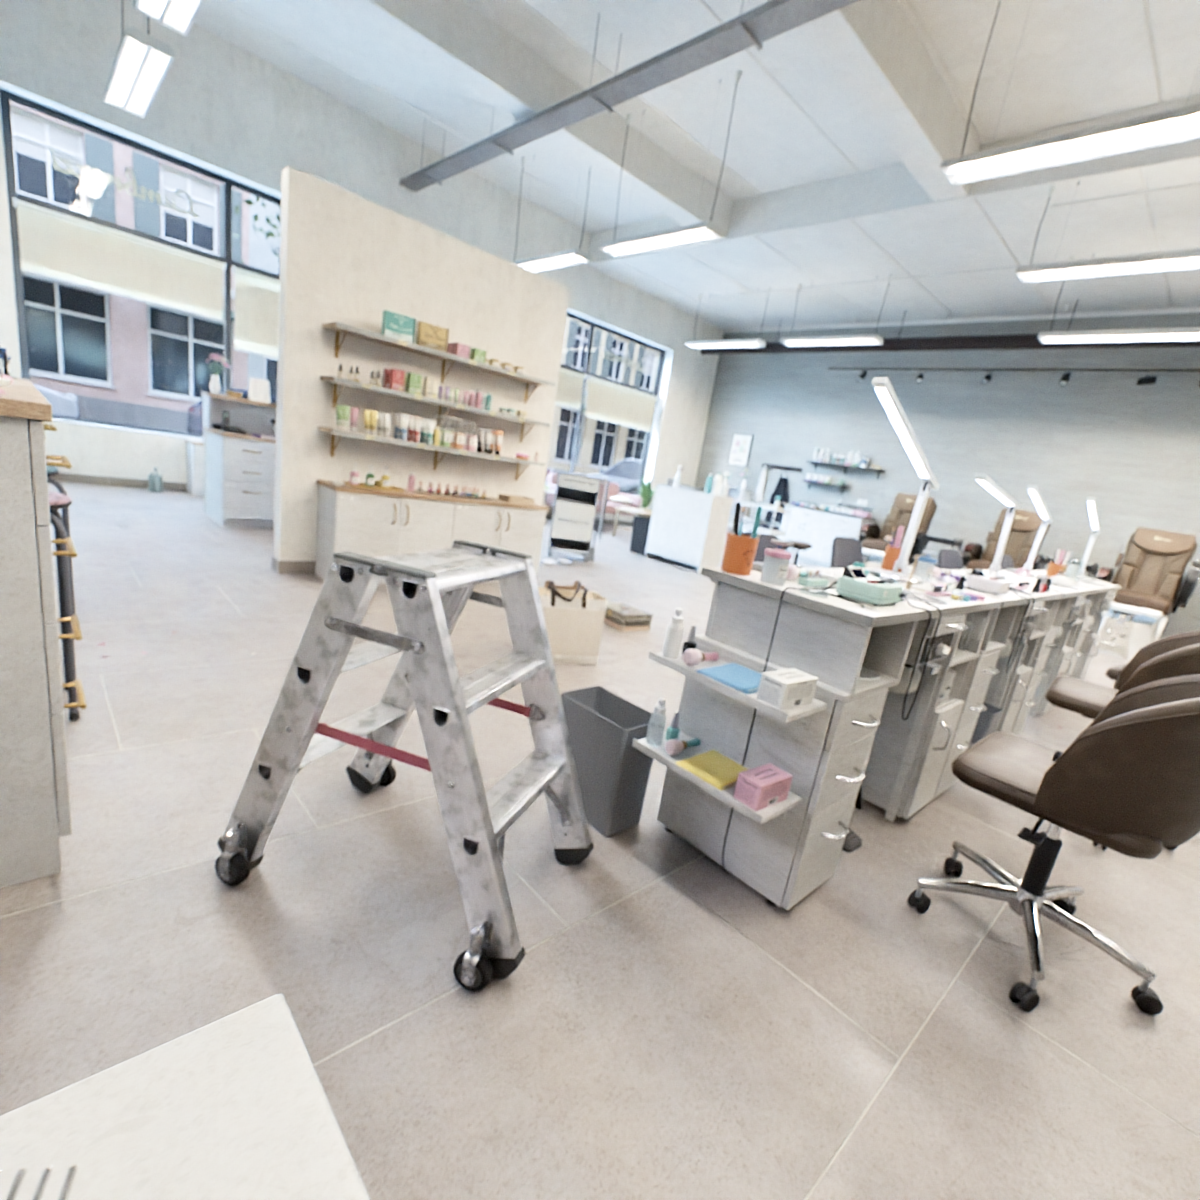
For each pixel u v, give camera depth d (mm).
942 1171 970
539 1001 1149
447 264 4012
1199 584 7012
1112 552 7560
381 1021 1058
